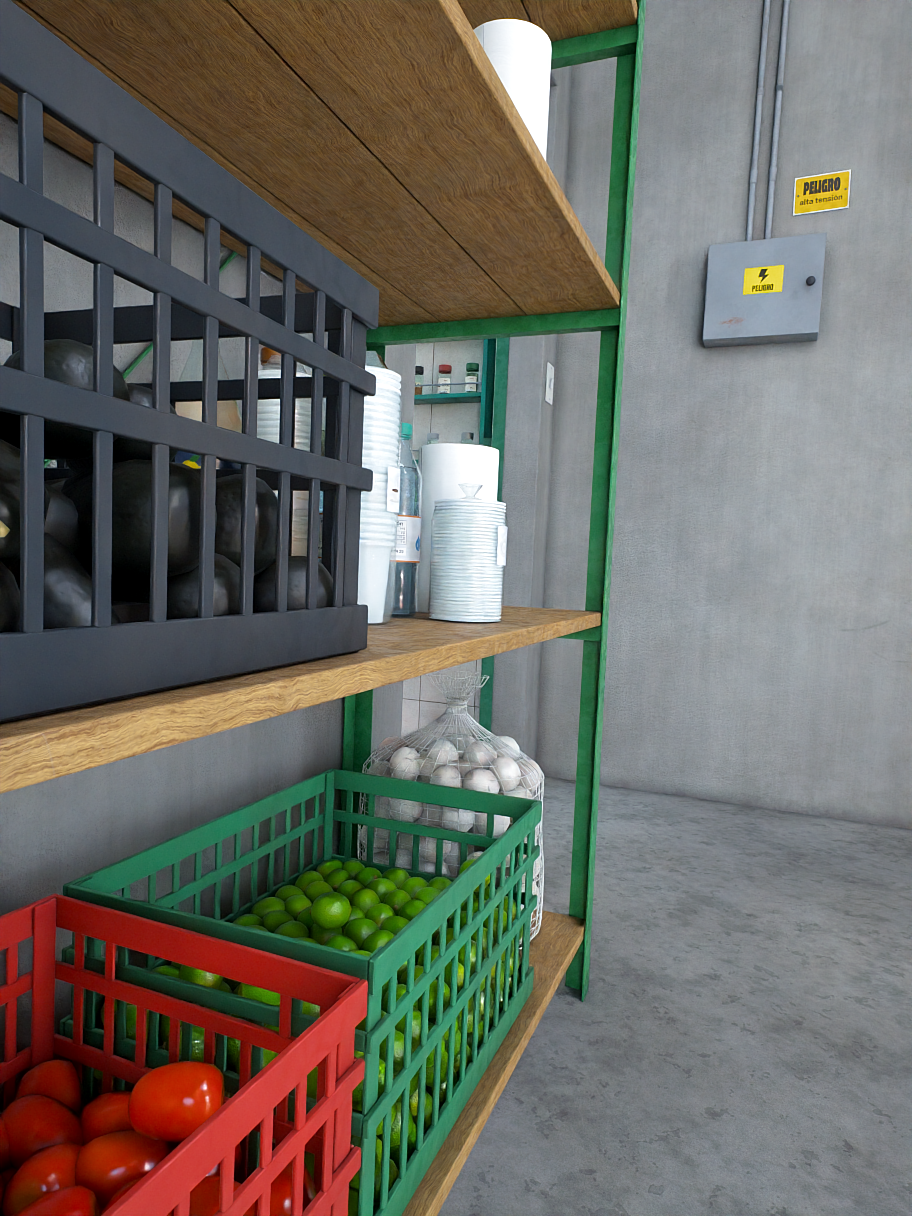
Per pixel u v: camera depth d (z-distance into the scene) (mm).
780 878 1858
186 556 419
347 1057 589
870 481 2264
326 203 908
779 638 2372
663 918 1616
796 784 2375
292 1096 661
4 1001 682
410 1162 727
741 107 2341
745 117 2338
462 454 1038
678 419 2446
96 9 604
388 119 731
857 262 2250
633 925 1578
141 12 604
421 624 874
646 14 2425
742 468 2386
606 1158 958
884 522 2256
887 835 2207
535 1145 974
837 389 2283
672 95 2408
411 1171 724
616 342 1255
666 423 2460
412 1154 738
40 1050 714
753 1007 1303
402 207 909
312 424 508
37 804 847
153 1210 406
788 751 2378
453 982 799
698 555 2444
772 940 1543
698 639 2457
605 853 1966
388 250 1036
